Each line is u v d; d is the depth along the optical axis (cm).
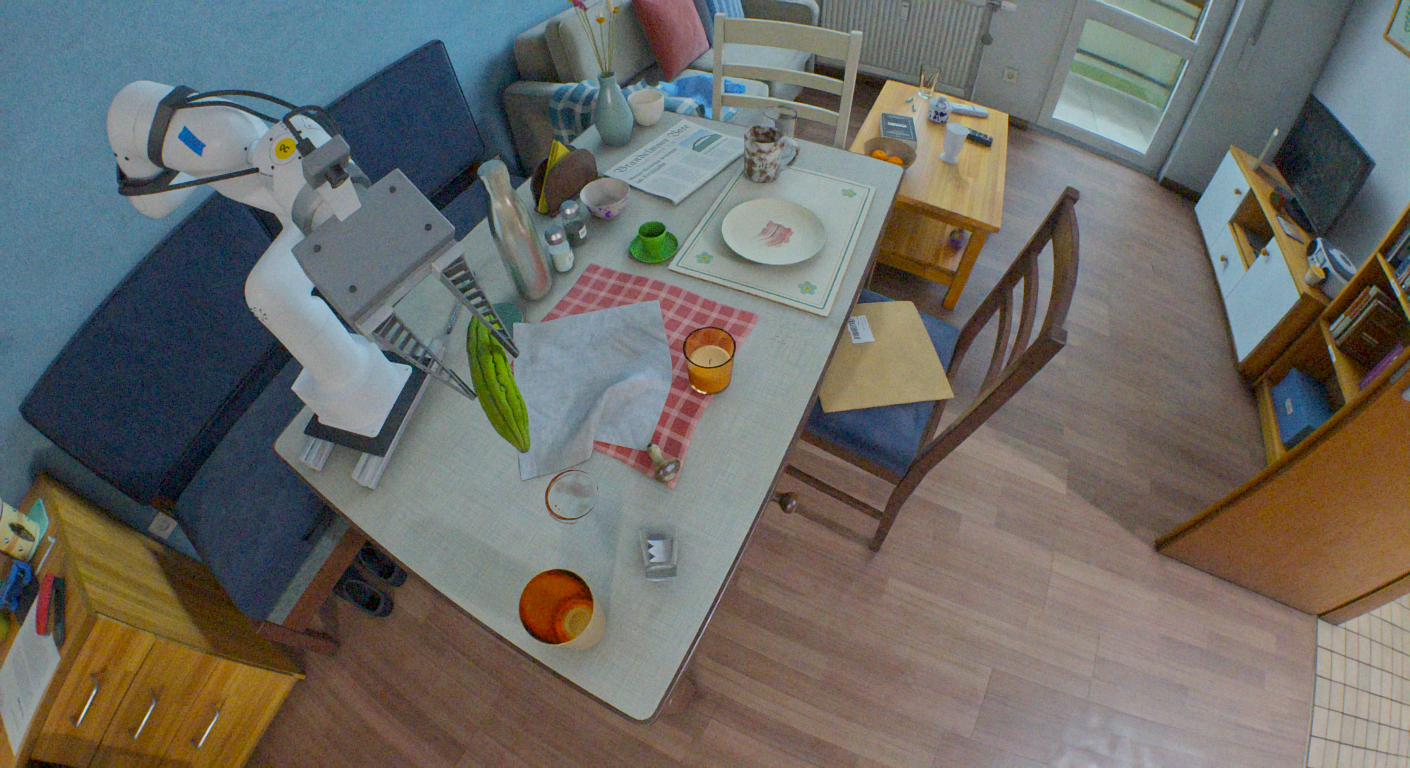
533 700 114.8
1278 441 123.4
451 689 116.2
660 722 110.9
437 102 146.8
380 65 133.8
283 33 101.9
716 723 110.1
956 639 115.7
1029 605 117.7
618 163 111.3
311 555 106.3
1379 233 92.6
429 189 157.6
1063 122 245.7
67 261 72.5
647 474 68.8
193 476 117.6
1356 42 89.6
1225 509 94.0
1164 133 211.1
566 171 99.6
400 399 74.1
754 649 119.9
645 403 75.2
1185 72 180.9
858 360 110.8
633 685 53.6
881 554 131.0
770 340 80.6
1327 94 118.8
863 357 111.1
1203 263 188.7
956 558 128.0
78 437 77.4
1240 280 155.9
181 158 33.9
